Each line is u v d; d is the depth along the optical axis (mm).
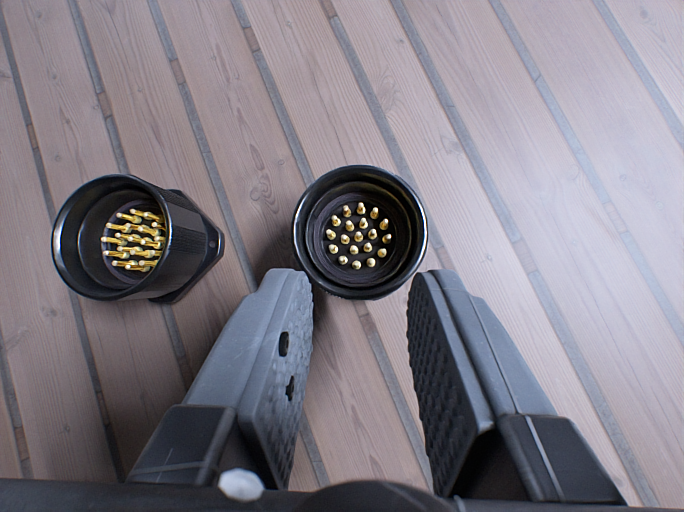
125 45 181
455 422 50
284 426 58
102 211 130
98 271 126
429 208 154
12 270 169
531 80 158
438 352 60
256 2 177
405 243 123
